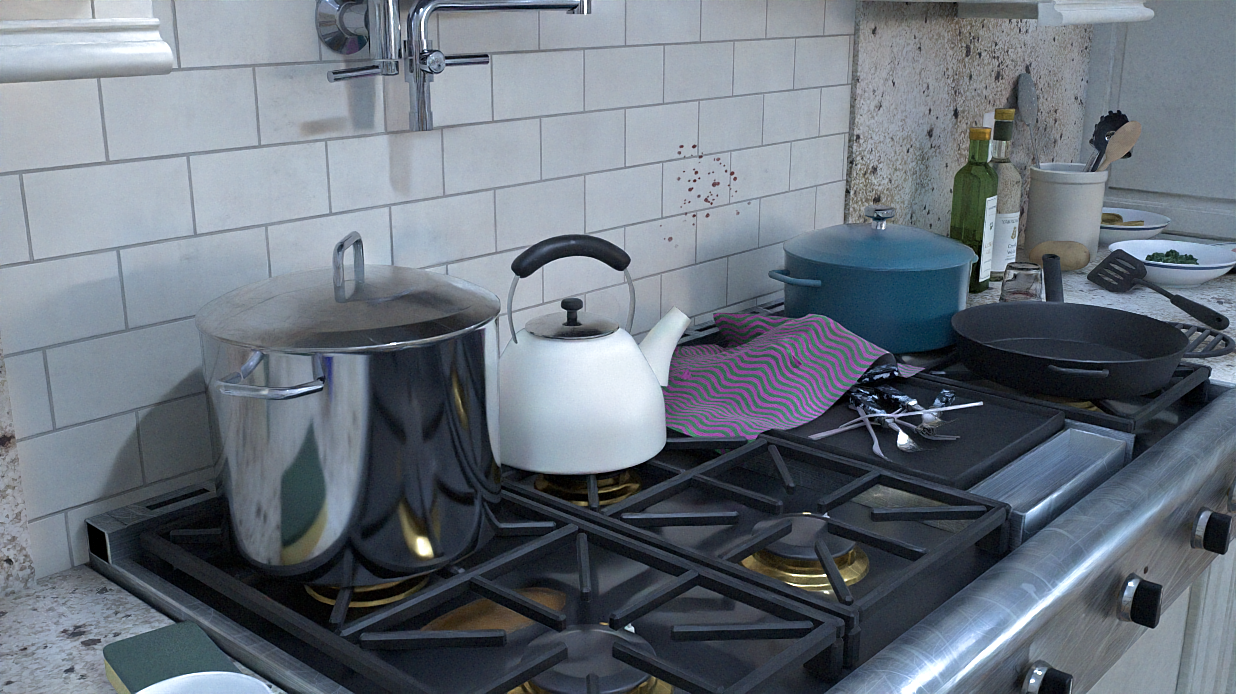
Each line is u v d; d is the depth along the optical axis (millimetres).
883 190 2050
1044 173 2310
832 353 1481
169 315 1134
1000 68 2289
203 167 1131
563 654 911
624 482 1303
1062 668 1179
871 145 1994
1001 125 2130
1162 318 1949
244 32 1136
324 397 945
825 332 1495
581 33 1464
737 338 1666
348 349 934
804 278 1658
